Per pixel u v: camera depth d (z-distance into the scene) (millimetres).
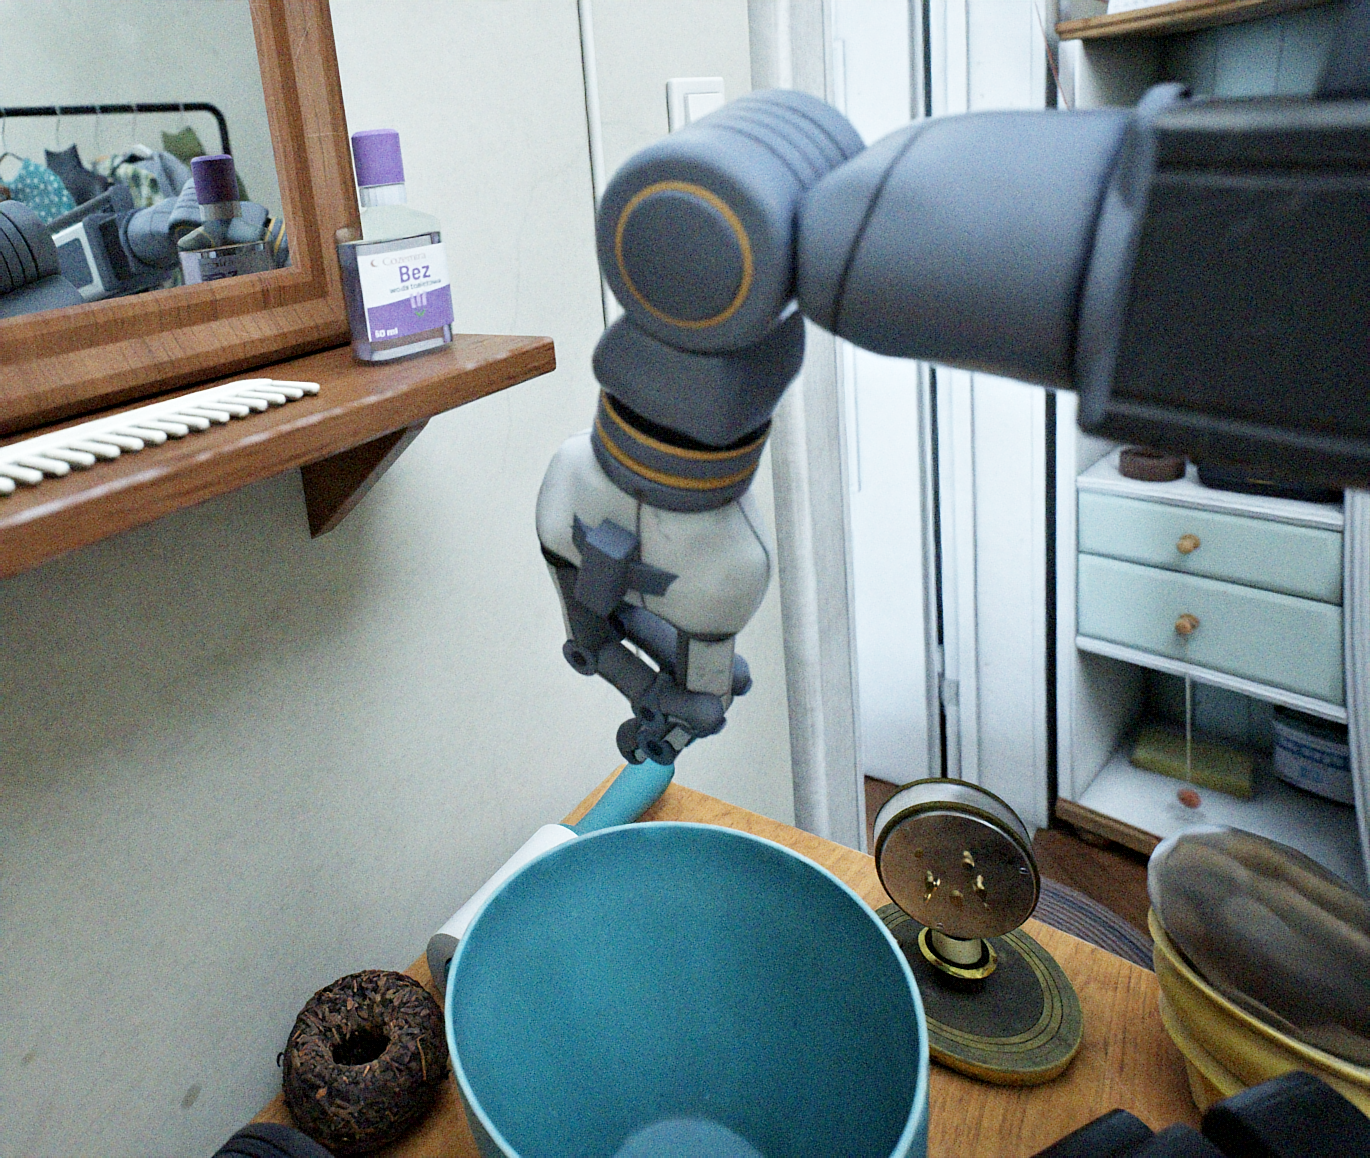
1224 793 1830
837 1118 422
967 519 1838
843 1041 428
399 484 581
